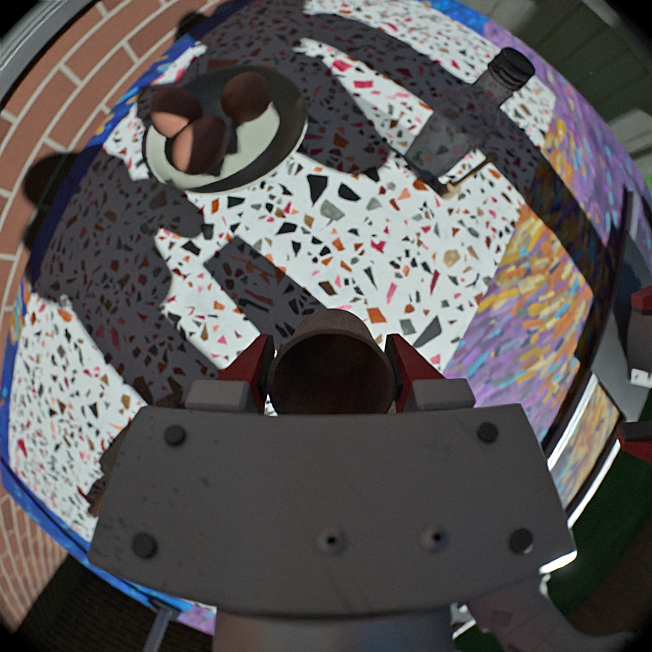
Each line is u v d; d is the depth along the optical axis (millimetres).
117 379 302
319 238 308
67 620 624
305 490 56
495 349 336
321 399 138
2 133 139
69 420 299
